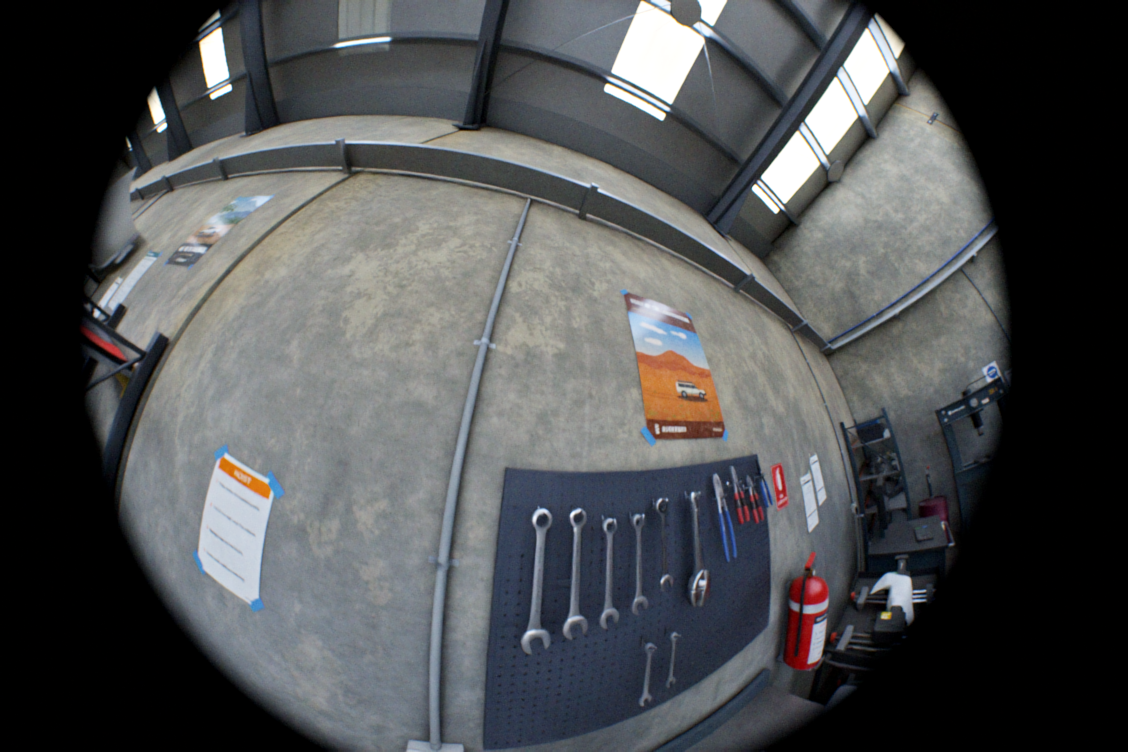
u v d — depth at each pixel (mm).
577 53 1492
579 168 1863
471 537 306
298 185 649
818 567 347
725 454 561
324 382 352
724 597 285
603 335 665
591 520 362
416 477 333
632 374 618
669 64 1432
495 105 2020
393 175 875
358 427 339
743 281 1308
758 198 2632
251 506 164
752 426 672
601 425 504
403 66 1446
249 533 135
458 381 460
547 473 394
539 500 361
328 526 225
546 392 510
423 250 636
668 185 2785
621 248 1043
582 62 1509
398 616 181
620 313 749
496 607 231
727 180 2562
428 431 385
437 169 884
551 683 148
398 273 559
